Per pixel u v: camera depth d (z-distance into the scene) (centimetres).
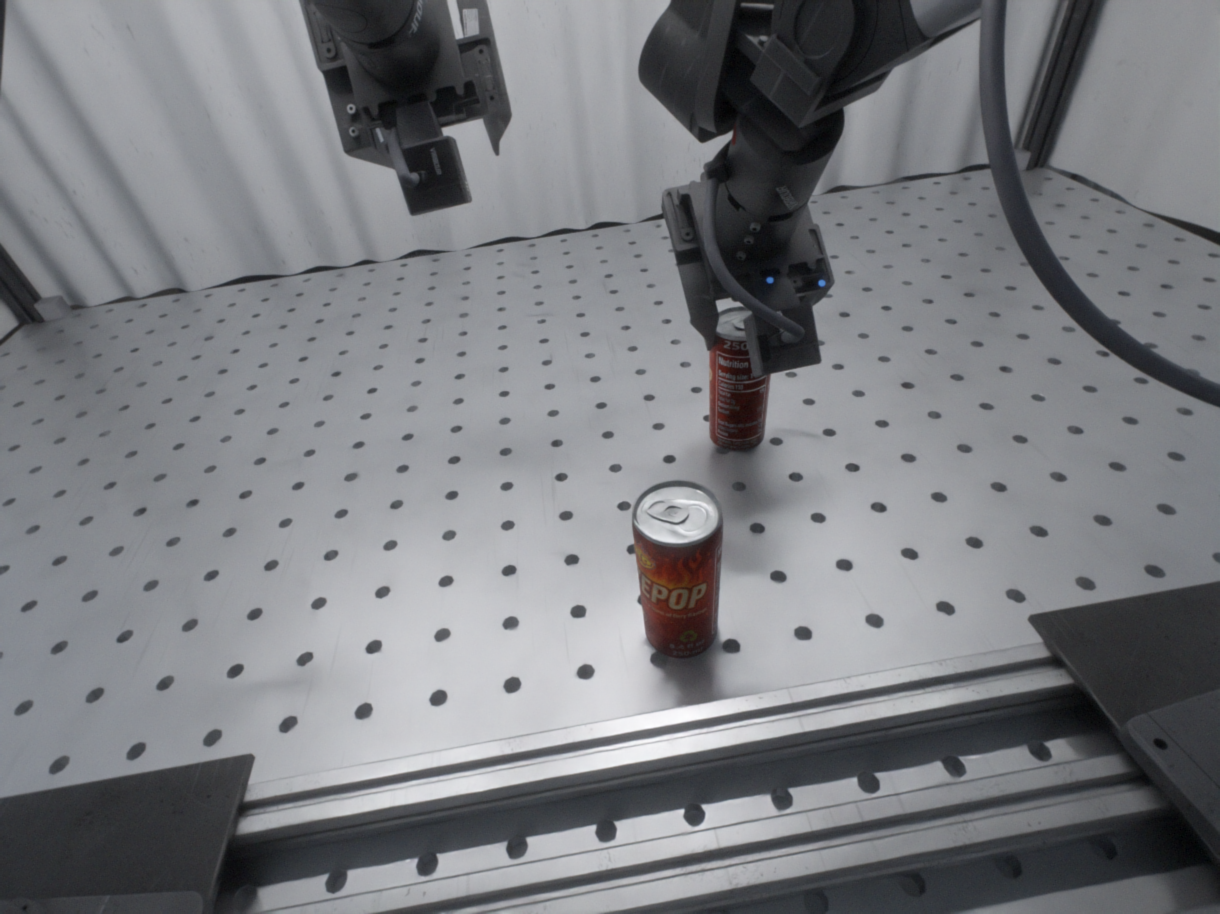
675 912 31.3
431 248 101.9
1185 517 47.4
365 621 48.0
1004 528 48.4
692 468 57.0
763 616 44.7
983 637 41.8
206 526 57.9
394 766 36.3
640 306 80.7
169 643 48.3
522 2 82.8
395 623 47.6
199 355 83.2
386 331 82.7
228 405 73.1
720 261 36.6
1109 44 89.0
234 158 88.7
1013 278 76.3
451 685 43.2
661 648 42.7
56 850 34.1
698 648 42.2
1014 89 97.7
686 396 65.2
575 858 31.8
